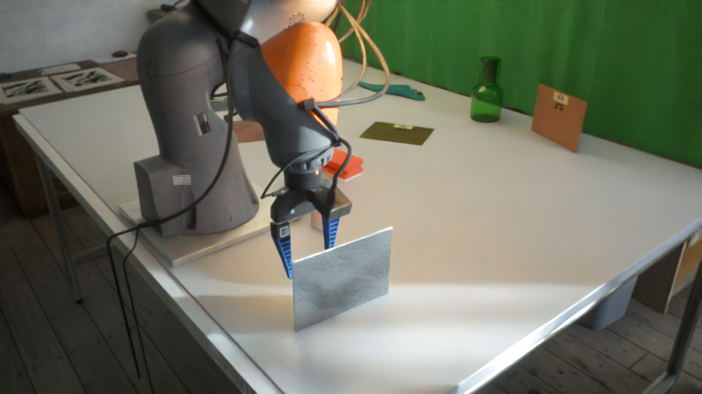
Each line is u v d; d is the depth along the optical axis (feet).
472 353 3.212
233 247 4.203
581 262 3.964
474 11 6.736
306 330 3.402
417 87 7.464
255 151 5.732
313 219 4.377
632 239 4.208
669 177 5.083
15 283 8.667
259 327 3.432
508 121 6.345
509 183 5.030
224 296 3.699
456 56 7.076
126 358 7.241
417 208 4.667
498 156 5.533
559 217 4.504
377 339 3.325
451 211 4.615
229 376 3.283
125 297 8.333
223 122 4.218
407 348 3.256
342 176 5.095
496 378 6.850
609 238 4.226
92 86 10.328
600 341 7.369
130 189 5.047
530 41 6.275
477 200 4.769
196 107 3.905
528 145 5.754
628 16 5.356
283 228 2.999
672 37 5.097
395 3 7.691
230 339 3.359
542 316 3.476
